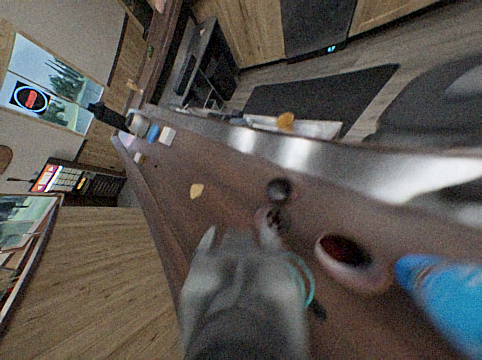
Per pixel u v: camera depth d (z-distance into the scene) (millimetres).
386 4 1168
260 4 1461
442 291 165
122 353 1288
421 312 240
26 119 3569
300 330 96
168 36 1651
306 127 703
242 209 456
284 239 356
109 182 4494
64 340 1249
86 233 2006
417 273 185
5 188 3859
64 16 3402
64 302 1398
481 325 152
